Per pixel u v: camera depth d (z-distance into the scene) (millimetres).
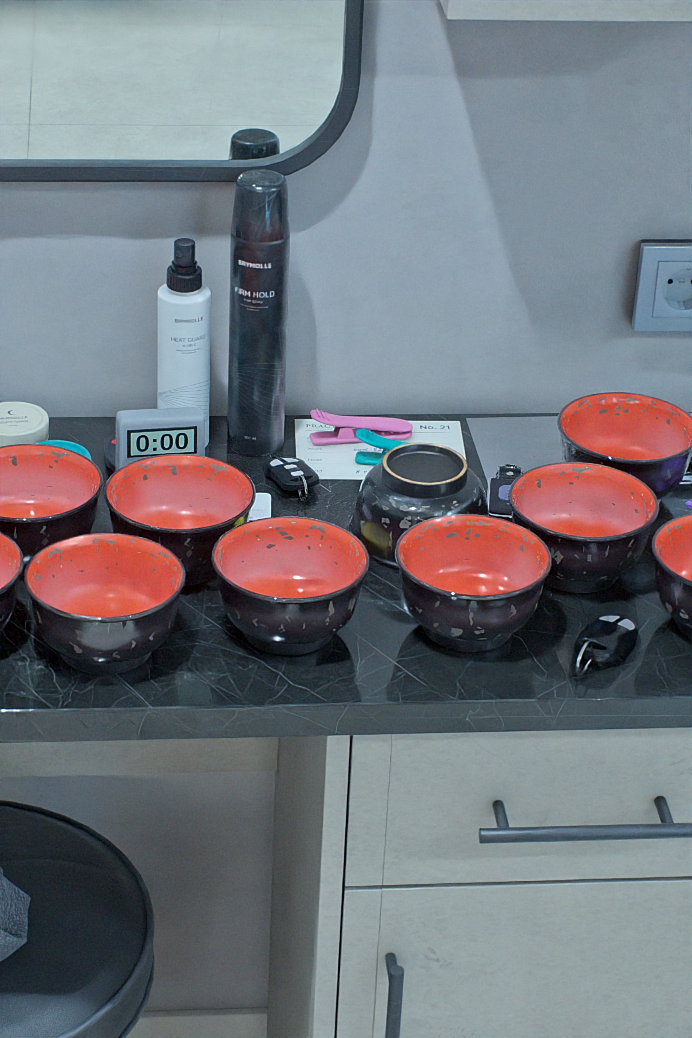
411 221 2074
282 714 1766
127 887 2071
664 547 1874
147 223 2051
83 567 1831
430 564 1876
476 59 2003
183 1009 2519
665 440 2056
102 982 1968
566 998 1968
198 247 2067
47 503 1951
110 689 1770
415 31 1985
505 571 1878
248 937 2476
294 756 2113
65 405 2135
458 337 2137
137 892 2075
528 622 1871
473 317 2128
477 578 1884
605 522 1959
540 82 2019
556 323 2140
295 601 1761
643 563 1954
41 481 1950
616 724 1801
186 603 1873
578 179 2069
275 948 2382
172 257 2070
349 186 2052
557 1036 1989
